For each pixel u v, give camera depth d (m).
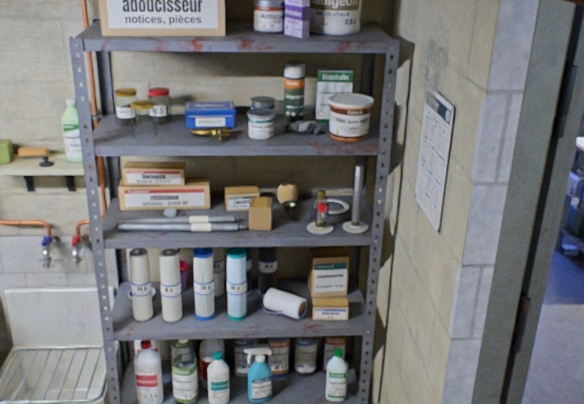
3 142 2.141
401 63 2.022
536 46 1.298
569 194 4.320
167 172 2.185
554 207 1.503
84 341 2.537
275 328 2.205
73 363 2.542
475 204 1.434
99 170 2.240
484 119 1.355
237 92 2.213
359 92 2.242
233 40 1.808
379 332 2.397
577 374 3.387
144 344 2.282
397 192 2.103
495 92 1.333
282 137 2.007
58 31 2.094
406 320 1.996
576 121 1.420
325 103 2.116
